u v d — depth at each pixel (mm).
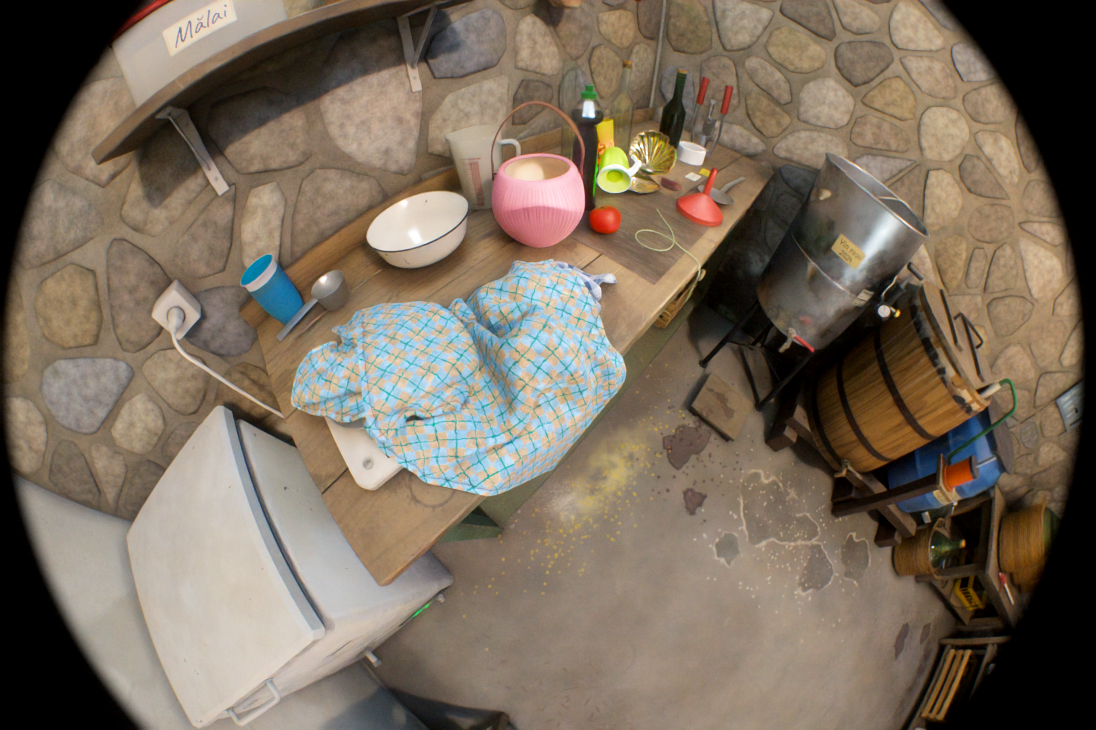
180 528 295
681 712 647
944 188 339
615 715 675
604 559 1021
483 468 357
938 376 429
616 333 459
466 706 703
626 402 1349
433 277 532
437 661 803
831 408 898
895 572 737
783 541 976
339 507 330
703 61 737
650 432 1275
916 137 334
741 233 1193
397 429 326
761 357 1454
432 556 972
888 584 717
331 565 450
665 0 593
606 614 909
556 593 960
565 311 422
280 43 163
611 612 912
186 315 325
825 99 522
